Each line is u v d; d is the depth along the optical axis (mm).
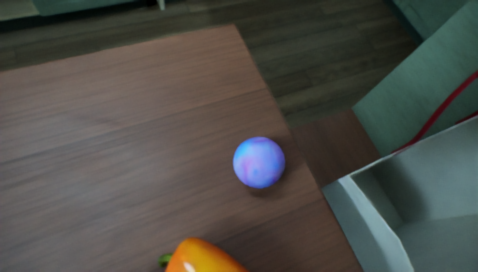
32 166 183
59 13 1238
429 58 432
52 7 1202
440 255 326
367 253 261
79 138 194
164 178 192
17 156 184
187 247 145
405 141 524
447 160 406
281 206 195
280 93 1348
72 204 177
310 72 1423
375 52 1541
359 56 1513
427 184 448
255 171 169
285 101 1333
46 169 183
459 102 411
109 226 175
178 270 138
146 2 1414
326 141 588
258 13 1536
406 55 1564
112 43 1329
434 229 427
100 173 187
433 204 457
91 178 185
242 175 175
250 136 213
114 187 185
